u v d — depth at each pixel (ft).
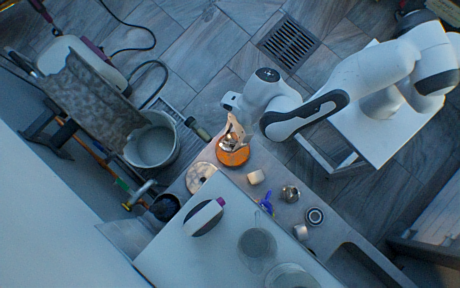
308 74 8.301
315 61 8.344
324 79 8.277
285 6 8.557
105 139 4.323
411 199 7.846
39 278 2.005
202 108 8.228
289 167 7.995
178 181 5.114
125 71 8.390
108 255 3.055
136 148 7.885
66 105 4.120
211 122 8.177
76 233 2.915
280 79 3.735
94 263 2.713
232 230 3.274
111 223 3.767
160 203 4.151
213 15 8.553
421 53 3.212
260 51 8.403
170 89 8.307
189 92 8.288
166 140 7.994
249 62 8.369
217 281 3.211
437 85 3.179
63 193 3.463
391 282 5.127
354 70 3.286
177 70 8.372
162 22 8.553
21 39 8.554
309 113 3.454
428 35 3.194
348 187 7.908
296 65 8.339
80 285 2.287
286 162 8.012
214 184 3.338
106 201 4.432
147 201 6.645
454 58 3.222
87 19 8.599
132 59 8.430
